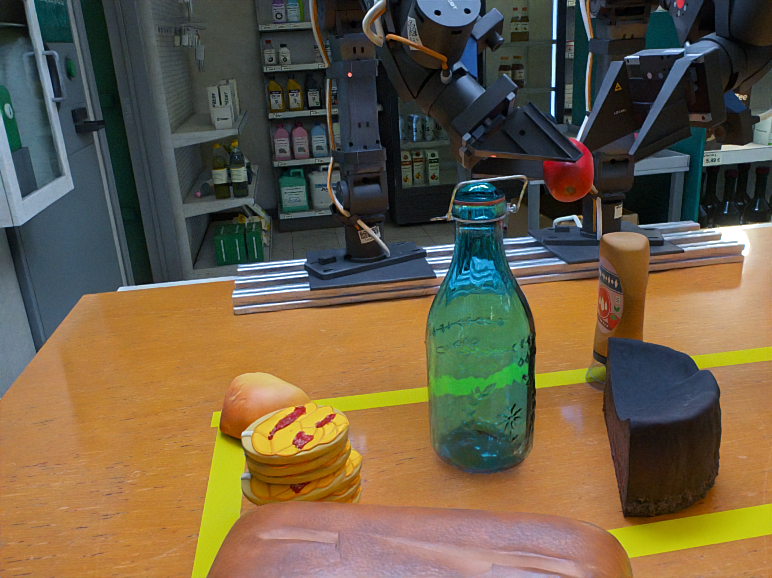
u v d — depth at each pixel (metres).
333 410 0.569
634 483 0.529
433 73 0.683
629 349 0.649
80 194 2.011
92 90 2.294
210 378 0.817
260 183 5.176
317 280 1.021
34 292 1.591
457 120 0.648
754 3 0.629
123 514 0.584
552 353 0.828
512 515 0.420
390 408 0.726
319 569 0.384
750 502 0.553
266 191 5.202
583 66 2.419
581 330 0.886
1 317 1.448
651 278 1.051
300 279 1.068
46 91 1.370
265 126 5.046
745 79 0.694
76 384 0.823
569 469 0.608
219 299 1.074
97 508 0.594
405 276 1.015
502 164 0.723
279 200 5.175
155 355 0.889
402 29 0.665
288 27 4.543
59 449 0.688
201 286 1.139
